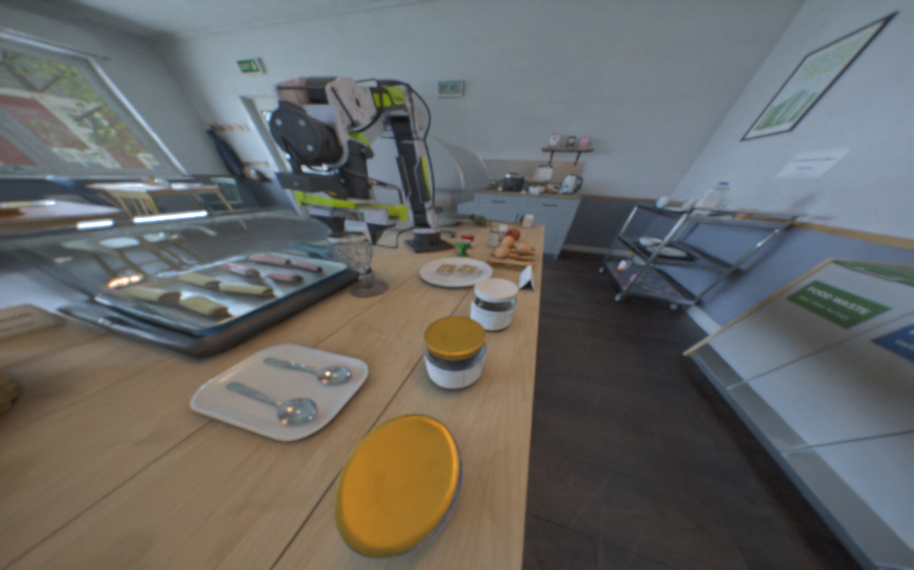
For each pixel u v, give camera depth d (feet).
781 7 4.515
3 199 6.746
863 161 2.960
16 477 0.542
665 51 5.279
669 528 1.913
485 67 6.316
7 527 0.469
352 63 7.092
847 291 2.153
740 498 2.118
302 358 0.903
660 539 1.852
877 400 1.823
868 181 2.863
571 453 2.409
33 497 0.512
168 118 9.174
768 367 2.612
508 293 0.971
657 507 2.034
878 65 3.075
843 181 3.104
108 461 0.578
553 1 5.223
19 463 0.567
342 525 0.315
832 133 3.381
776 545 1.847
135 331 0.902
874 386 1.856
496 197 7.172
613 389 3.176
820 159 3.433
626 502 2.057
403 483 0.361
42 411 0.685
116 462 0.577
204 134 10.217
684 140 6.236
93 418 0.673
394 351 0.976
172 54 8.415
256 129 9.578
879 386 1.832
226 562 0.439
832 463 1.961
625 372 3.471
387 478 0.366
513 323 1.201
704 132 6.023
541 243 2.727
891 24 3.058
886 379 1.808
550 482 2.170
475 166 2.817
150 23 7.307
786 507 2.071
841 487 1.878
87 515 0.489
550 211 7.011
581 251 9.364
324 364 0.880
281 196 11.968
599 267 7.696
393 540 0.304
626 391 3.155
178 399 0.738
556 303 5.327
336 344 1.001
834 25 3.769
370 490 0.352
